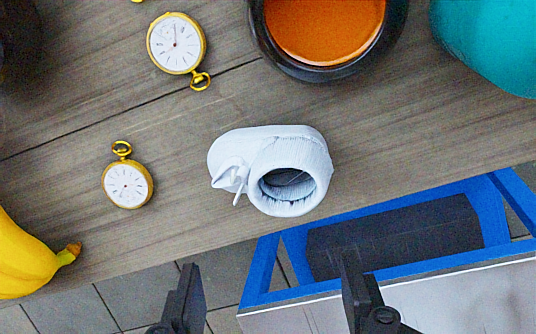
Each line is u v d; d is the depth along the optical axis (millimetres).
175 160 417
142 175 416
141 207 441
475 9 224
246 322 694
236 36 367
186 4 364
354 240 906
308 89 374
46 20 387
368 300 189
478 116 361
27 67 353
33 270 392
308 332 683
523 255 594
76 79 403
